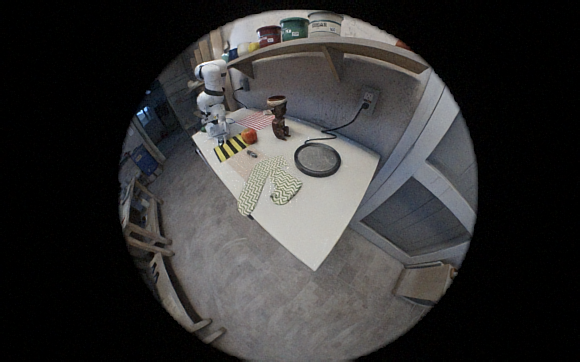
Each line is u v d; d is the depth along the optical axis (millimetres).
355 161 448
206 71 240
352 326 570
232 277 871
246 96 818
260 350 415
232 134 596
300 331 585
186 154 2047
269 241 1103
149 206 976
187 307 548
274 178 396
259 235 1135
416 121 262
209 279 819
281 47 220
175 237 1022
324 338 522
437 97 144
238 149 498
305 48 246
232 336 475
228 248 1038
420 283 471
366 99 335
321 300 772
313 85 460
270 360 338
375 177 582
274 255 1026
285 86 552
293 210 336
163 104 2390
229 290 788
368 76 283
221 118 463
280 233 299
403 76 194
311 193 366
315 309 722
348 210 332
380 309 624
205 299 676
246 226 1185
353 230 1145
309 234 297
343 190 371
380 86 284
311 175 397
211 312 601
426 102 188
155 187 1516
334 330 569
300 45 204
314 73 403
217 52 432
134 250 472
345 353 367
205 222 1185
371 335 454
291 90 554
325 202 348
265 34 209
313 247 277
